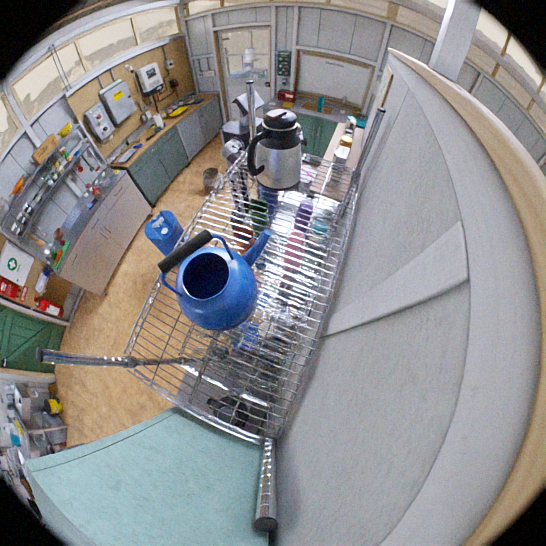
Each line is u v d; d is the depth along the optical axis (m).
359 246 0.433
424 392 0.093
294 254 0.735
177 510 0.111
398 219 0.240
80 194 1.588
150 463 0.174
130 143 1.911
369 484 0.084
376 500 0.066
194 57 1.805
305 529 0.094
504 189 0.057
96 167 1.677
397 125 0.324
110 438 0.171
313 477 0.160
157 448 0.219
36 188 0.942
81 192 1.591
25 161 0.642
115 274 2.201
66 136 0.905
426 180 0.172
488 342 0.057
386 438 0.102
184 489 0.156
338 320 0.379
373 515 0.057
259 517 0.117
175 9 0.769
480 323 0.067
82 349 1.811
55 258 1.287
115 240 1.971
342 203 0.800
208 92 2.514
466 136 0.090
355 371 0.215
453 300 0.099
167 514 0.097
